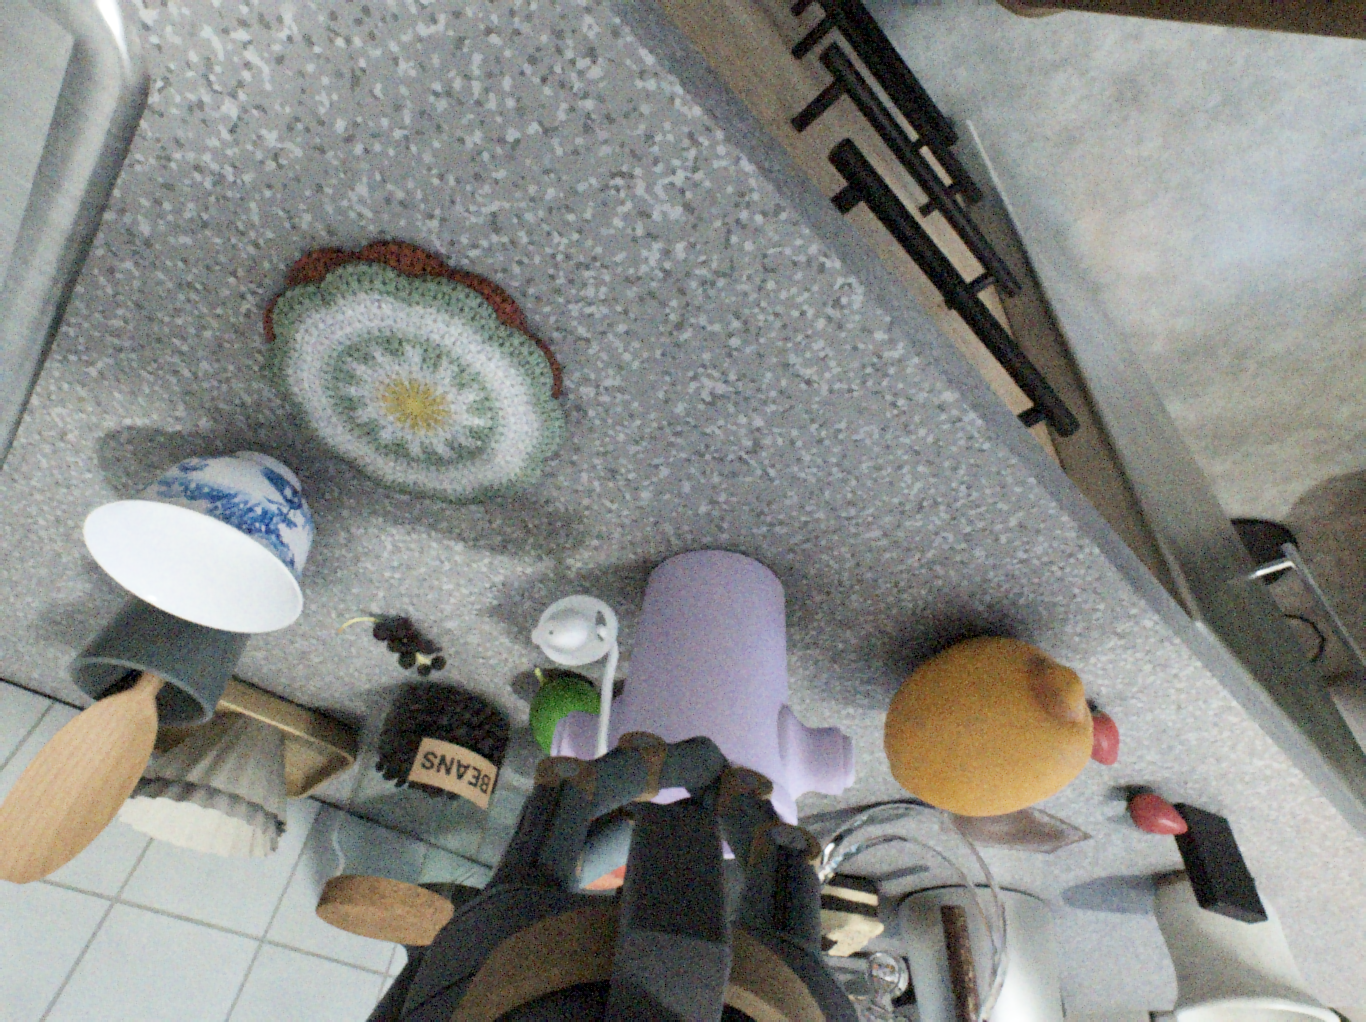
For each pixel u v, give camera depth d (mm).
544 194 219
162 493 267
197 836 492
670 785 203
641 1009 95
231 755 459
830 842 496
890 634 355
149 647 318
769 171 216
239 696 455
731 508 305
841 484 289
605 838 191
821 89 548
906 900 607
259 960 530
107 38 198
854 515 300
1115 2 551
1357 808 499
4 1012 439
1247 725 377
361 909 358
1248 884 423
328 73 201
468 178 218
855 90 414
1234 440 1335
